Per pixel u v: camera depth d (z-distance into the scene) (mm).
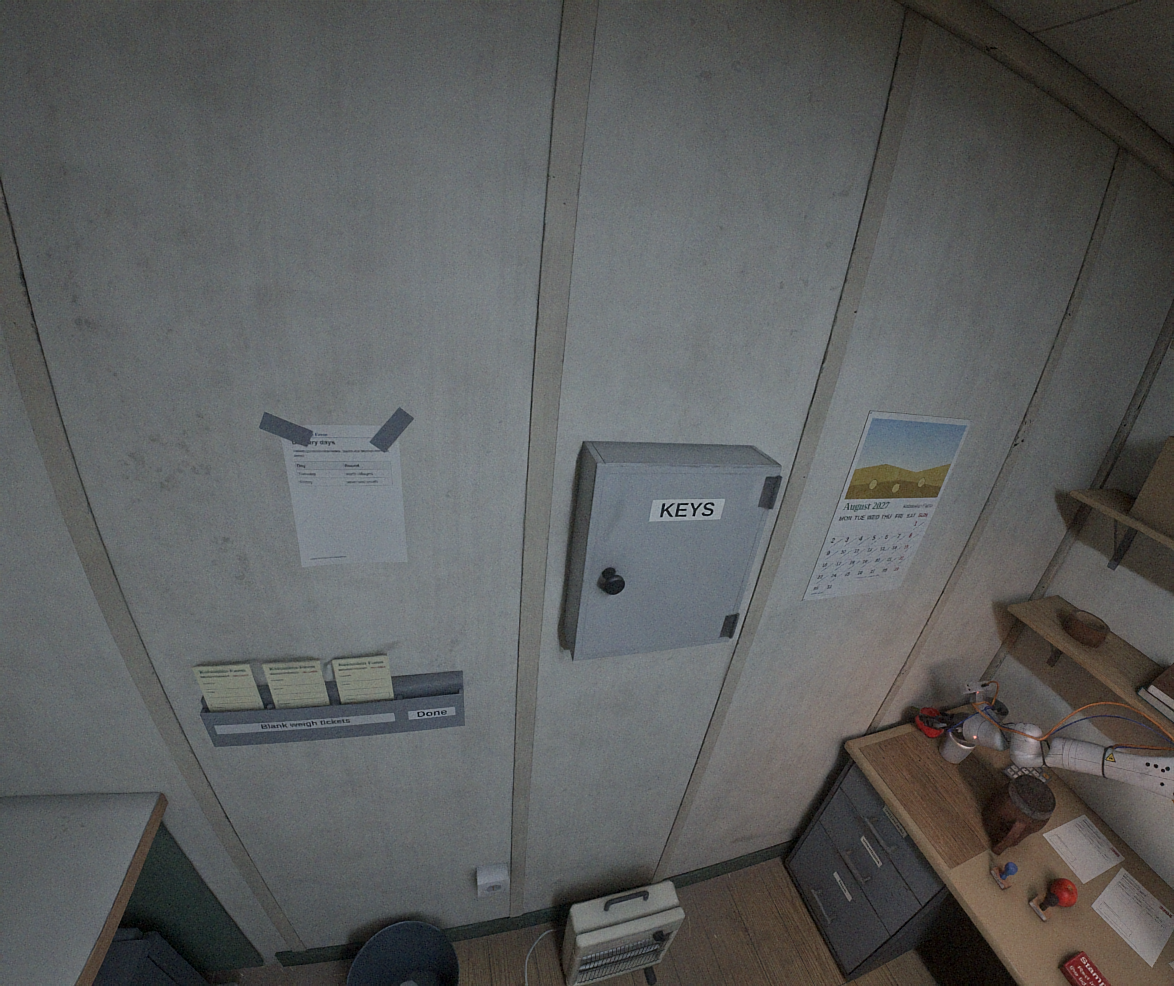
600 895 1448
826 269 705
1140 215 840
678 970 1337
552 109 521
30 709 647
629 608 781
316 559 673
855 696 1305
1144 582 1094
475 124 507
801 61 562
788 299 710
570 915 1157
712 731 1156
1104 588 1193
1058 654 1304
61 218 423
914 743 1361
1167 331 1010
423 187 522
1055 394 994
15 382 471
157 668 684
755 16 525
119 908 620
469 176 530
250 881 966
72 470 527
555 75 505
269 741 754
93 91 386
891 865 1194
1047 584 1335
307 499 639
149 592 630
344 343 571
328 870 1026
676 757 1178
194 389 541
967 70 617
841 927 1346
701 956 1378
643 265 631
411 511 694
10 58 355
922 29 570
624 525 704
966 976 1318
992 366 895
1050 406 1006
